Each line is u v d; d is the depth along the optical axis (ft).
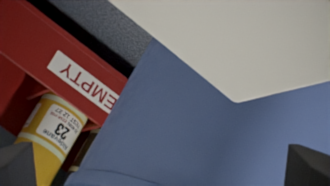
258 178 3.033
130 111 3.417
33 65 6.703
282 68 0.751
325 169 0.258
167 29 0.795
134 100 3.461
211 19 0.733
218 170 3.024
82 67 6.990
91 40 7.634
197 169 3.031
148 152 3.147
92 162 3.369
